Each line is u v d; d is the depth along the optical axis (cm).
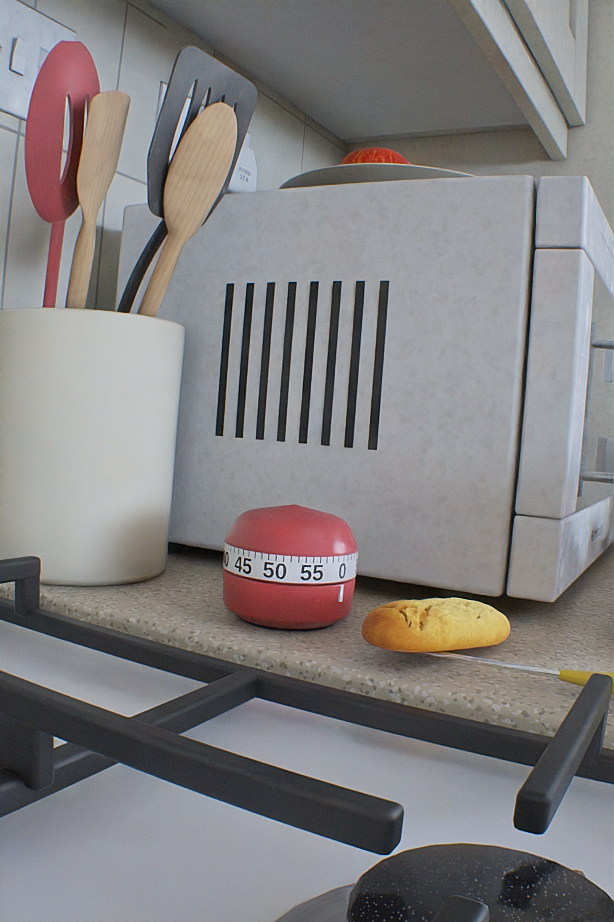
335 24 65.5
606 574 61.9
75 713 19.0
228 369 52.6
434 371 46.0
